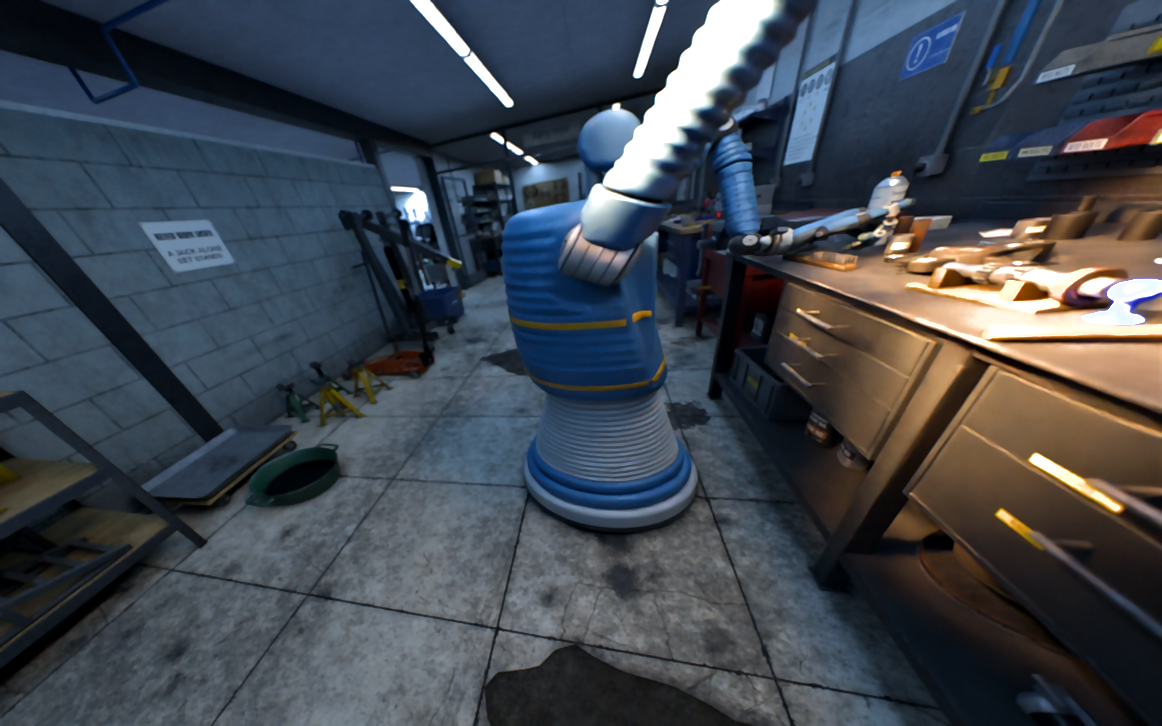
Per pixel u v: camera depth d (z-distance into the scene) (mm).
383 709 851
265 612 1132
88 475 1138
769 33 410
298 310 2694
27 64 1868
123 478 1216
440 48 2413
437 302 3913
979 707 587
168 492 1635
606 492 1142
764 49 418
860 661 797
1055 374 438
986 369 544
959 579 744
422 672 910
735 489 1295
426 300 3925
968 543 552
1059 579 442
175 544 1479
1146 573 369
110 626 1171
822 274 909
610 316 795
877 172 1732
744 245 1063
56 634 1174
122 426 1684
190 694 946
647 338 868
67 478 1139
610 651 889
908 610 726
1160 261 639
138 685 987
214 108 2752
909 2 1528
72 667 1063
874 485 739
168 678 992
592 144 718
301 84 2597
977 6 1255
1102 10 951
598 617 966
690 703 779
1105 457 396
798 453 1175
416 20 2051
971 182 1302
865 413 758
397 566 1214
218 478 1679
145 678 1001
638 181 535
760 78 449
